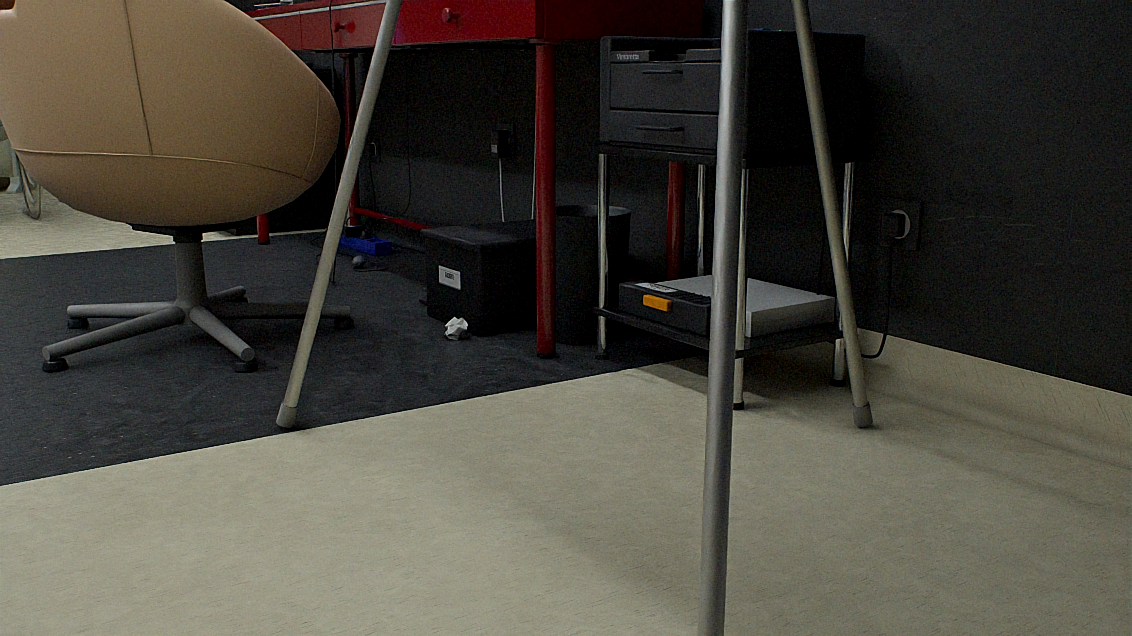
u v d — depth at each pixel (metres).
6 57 1.869
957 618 1.099
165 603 1.129
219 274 2.990
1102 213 1.527
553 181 2.035
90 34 1.793
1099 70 1.504
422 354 2.139
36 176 2.014
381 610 1.117
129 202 1.954
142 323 2.148
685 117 1.793
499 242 2.255
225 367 2.042
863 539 1.288
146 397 1.851
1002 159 1.651
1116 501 1.400
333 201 3.853
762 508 1.381
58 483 1.460
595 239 2.151
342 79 3.779
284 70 1.942
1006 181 1.650
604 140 1.999
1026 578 1.186
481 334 2.283
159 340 2.248
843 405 1.811
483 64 2.906
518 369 2.031
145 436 1.652
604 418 1.743
